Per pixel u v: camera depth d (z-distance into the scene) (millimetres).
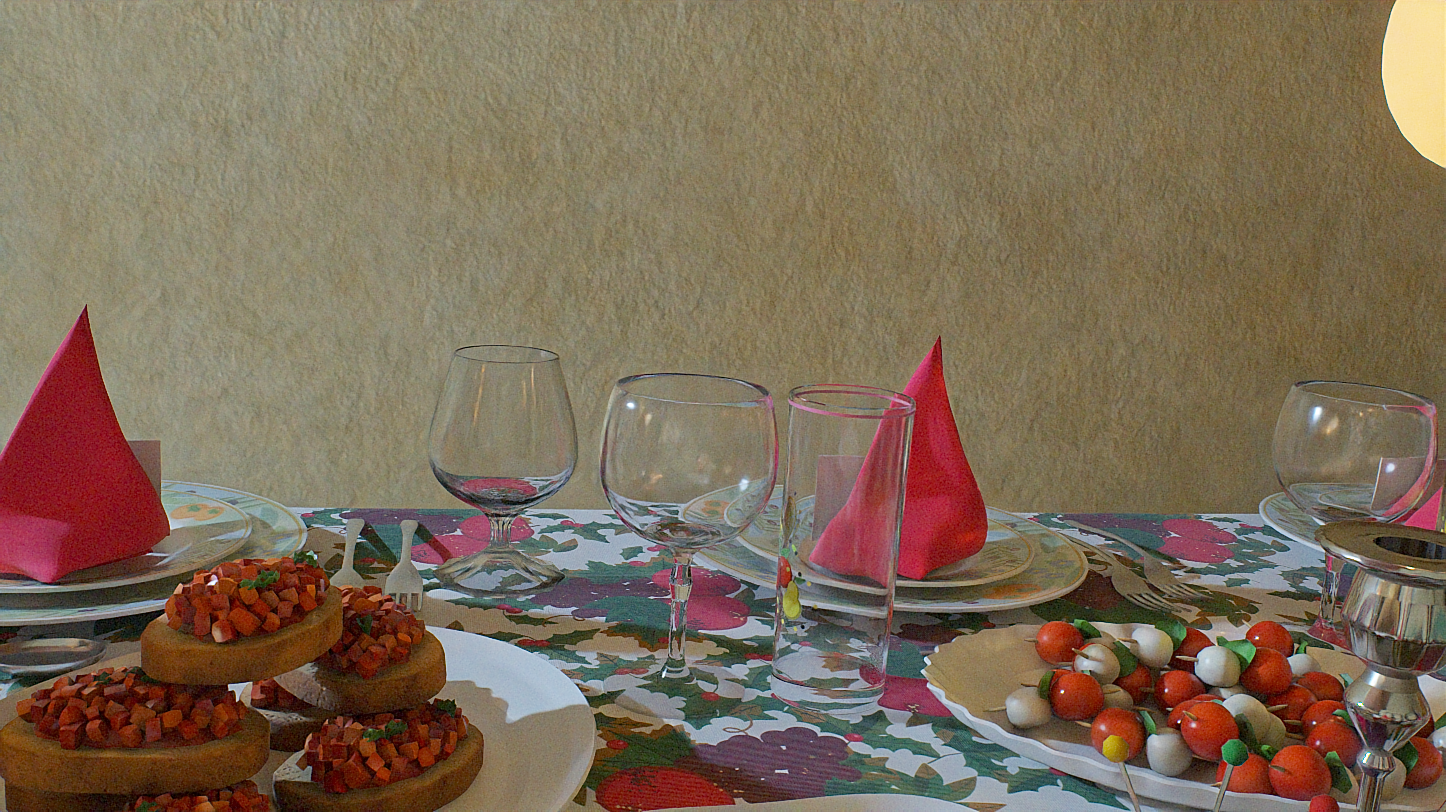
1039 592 797
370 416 1570
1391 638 424
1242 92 1713
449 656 663
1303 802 546
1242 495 1836
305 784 513
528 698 624
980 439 1737
